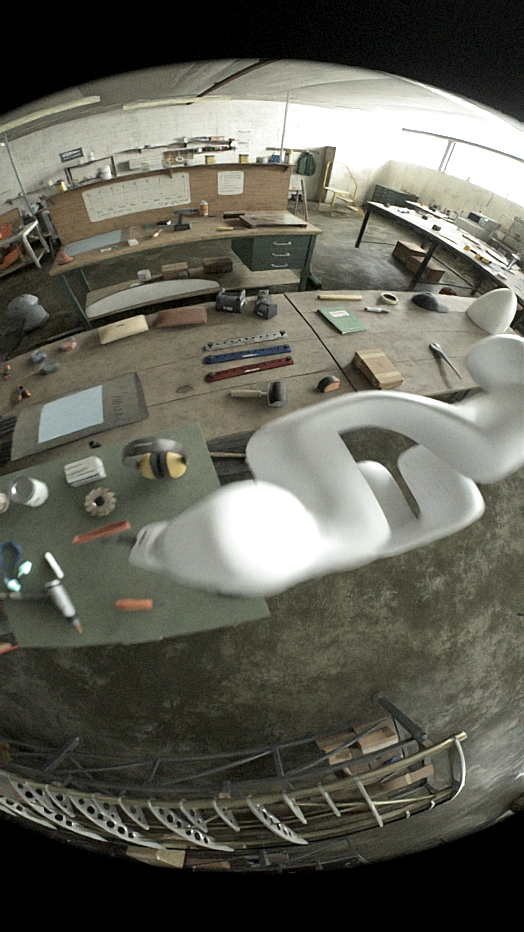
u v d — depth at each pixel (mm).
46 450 967
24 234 2063
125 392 901
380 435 1926
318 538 182
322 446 207
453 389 1140
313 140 2257
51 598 587
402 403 205
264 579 153
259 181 1423
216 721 1211
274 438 212
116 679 1289
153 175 1146
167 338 1167
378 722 978
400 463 424
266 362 1121
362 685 1329
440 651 1400
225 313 1235
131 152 2027
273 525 166
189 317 1162
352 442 1898
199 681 1329
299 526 174
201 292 2181
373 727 942
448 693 1255
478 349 231
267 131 1980
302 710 1260
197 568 169
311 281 2473
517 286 1552
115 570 655
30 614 587
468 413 197
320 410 209
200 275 2294
